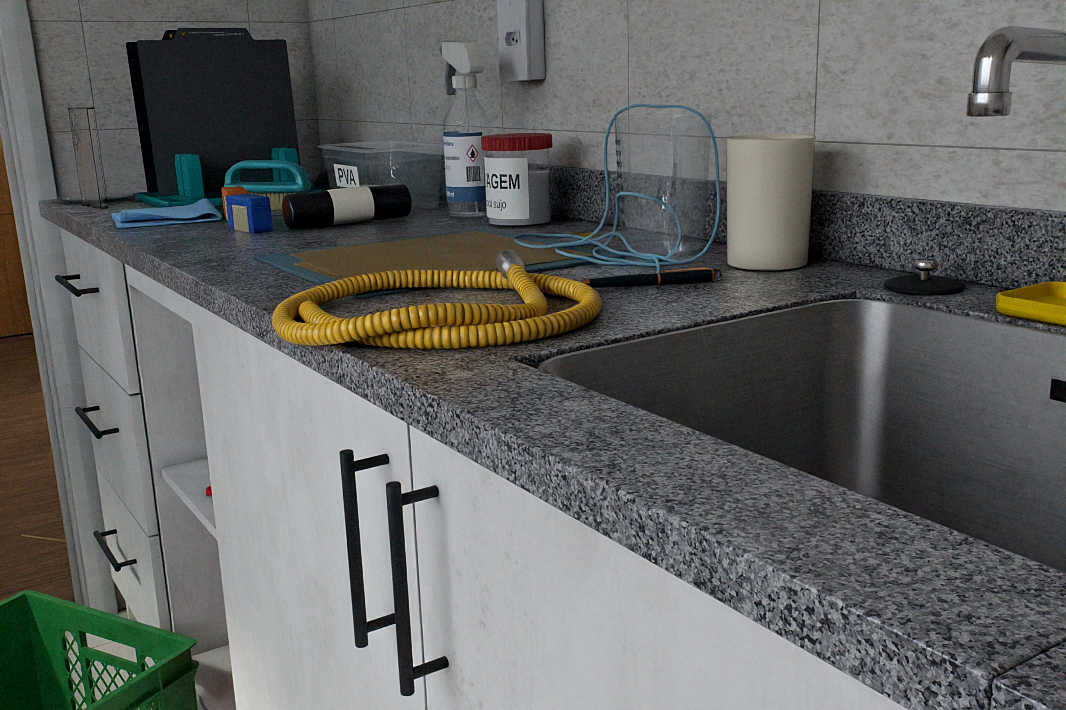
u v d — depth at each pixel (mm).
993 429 851
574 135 1489
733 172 1054
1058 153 903
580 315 839
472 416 639
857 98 1068
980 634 379
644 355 828
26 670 1812
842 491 508
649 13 1313
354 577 838
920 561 435
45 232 2016
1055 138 903
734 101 1214
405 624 771
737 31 1192
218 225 1540
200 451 1769
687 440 584
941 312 879
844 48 1072
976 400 860
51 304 2048
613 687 609
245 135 1875
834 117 1096
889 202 1029
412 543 823
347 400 890
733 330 876
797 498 501
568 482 556
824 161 1117
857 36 1056
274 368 1043
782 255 1051
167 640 1639
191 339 1724
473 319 797
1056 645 373
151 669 1545
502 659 724
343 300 987
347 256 1202
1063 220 886
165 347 1703
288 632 1154
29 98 1957
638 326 848
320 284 1066
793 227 1046
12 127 1964
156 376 1705
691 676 543
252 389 1118
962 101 971
